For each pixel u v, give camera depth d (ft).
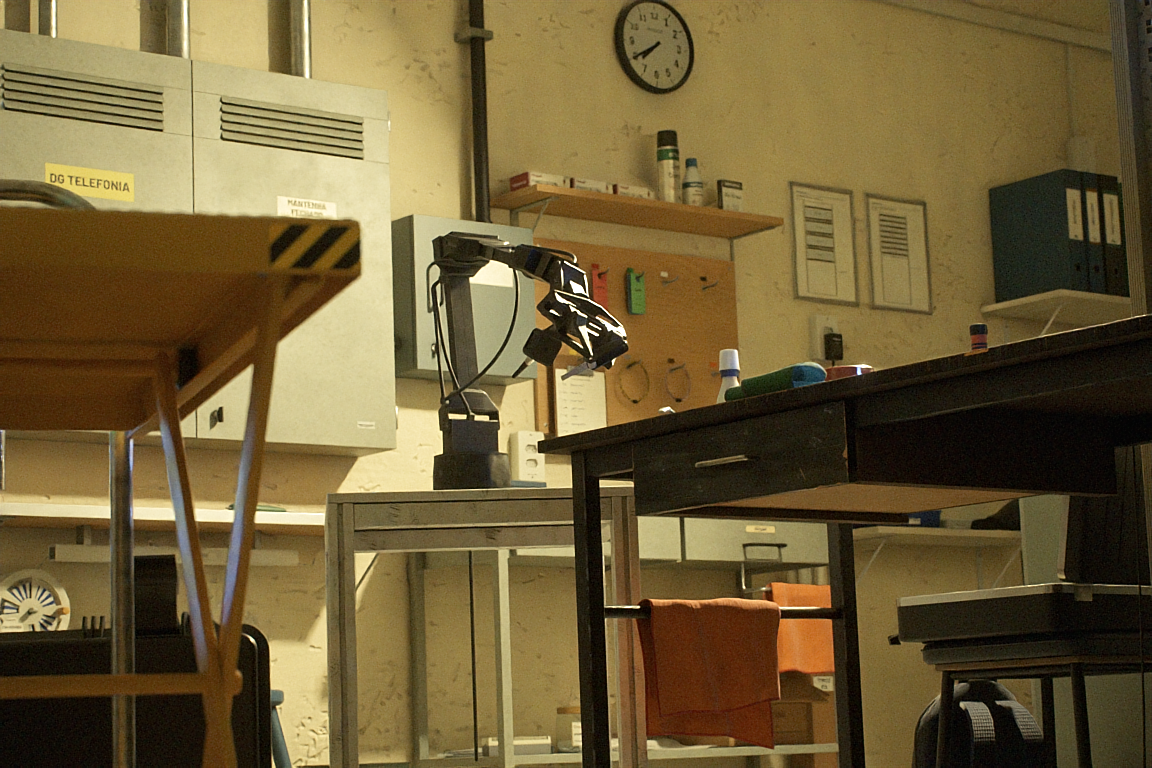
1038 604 12.269
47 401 6.993
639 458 11.026
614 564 12.274
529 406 19.016
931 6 22.454
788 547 18.806
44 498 16.392
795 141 21.218
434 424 18.438
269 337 5.042
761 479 10.357
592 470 11.365
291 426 17.063
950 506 11.671
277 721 16.031
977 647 12.750
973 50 22.823
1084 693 12.361
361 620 17.789
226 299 5.641
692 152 20.456
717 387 20.177
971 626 12.582
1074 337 8.904
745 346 20.507
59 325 5.933
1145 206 12.068
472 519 12.232
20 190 7.624
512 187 18.939
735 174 20.723
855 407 9.986
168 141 16.787
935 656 12.959
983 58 22.893
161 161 16.731
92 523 16.142
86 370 6.133
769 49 21.185
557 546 13.726
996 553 22.026
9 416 6.951
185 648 8.071
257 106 17.246
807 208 21.160
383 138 17.903
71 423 7.006
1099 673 13.321
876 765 20.737
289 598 17.444
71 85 16.376
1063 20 23.695
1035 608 12.282
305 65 17.917
